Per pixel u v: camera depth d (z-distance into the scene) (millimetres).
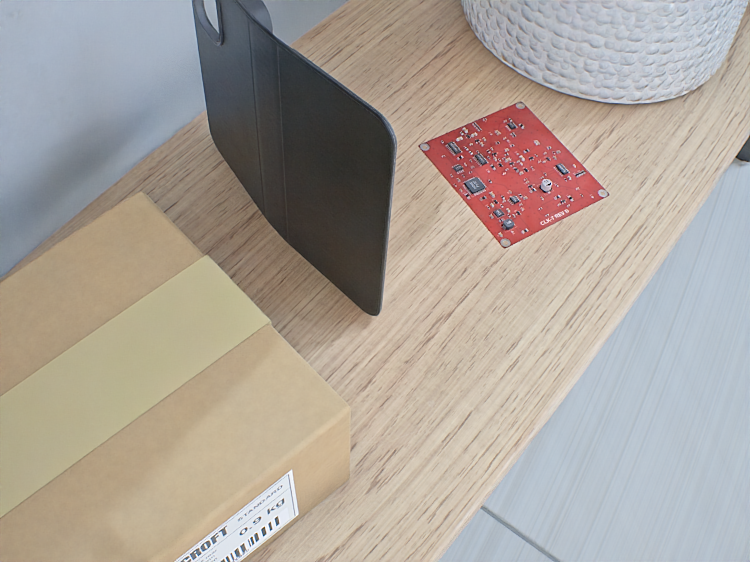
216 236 520
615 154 562
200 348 381
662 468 639
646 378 682
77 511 338
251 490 348
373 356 477
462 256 515
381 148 376
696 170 557
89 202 583
